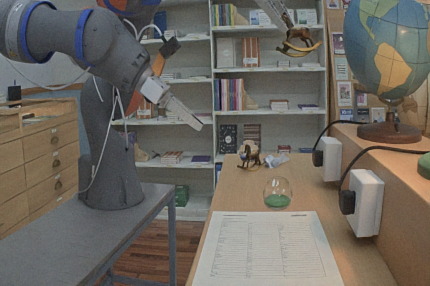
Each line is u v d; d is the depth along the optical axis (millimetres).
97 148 1345
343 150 793
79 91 3389
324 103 2520
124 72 768
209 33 2961
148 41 2833
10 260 945
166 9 3041
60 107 2770
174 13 3027
